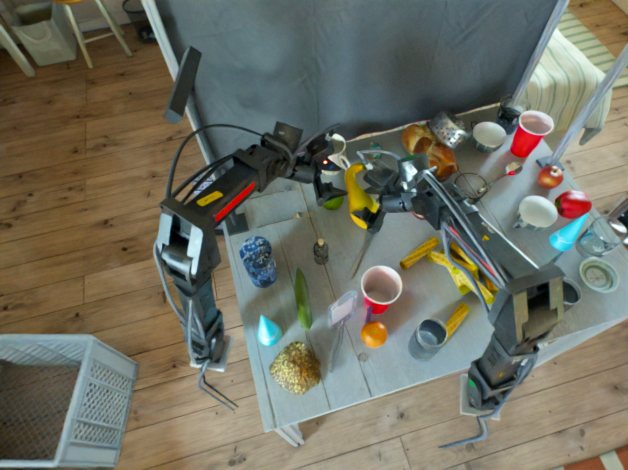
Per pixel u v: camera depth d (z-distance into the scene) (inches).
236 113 44.67
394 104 50.24
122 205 87.37
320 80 44.15
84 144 96.33
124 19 118.21
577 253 44.39
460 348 39.71
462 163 50.92
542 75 71.44
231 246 45.98
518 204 47.71
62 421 66.55
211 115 43.78
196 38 36.43
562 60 73.21
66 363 69.83
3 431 66.03
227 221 47.08
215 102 42.63
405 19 40.78
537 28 46.69
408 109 51.98
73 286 78.35
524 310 24.08
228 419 65.98
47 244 83.11
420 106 52.21
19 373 70.29
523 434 63.80
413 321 41.16
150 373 69.91
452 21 42.66
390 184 34.56
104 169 92.42
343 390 38.10
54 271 80.03
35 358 67.32
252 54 39.36
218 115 44.12
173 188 89.24
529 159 50.94
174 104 28.38
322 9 37.54
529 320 24.72
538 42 47.96
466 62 47.80
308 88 44.47
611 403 65.64
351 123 50.78
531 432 63.90
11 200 88.82
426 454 62.81
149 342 72.56
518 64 50.72
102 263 80.62
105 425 60.09
